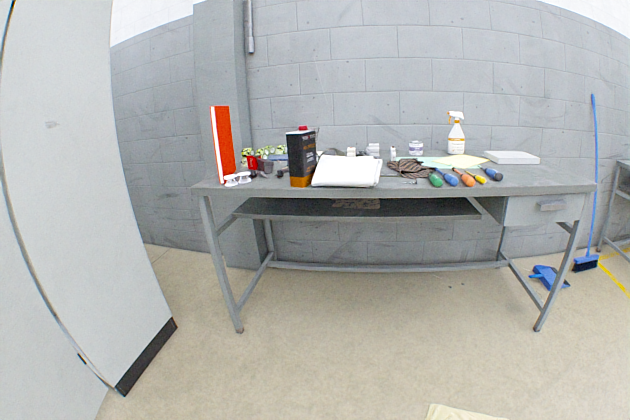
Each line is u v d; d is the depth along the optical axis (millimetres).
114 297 806
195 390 821
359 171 850
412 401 796
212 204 1667
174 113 1680
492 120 1422
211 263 1844
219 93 1445
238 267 1793
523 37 1241
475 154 1315
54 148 578
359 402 821
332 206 1237
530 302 1200
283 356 1069
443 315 1259
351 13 1362
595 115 1228
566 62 1222
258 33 1458
